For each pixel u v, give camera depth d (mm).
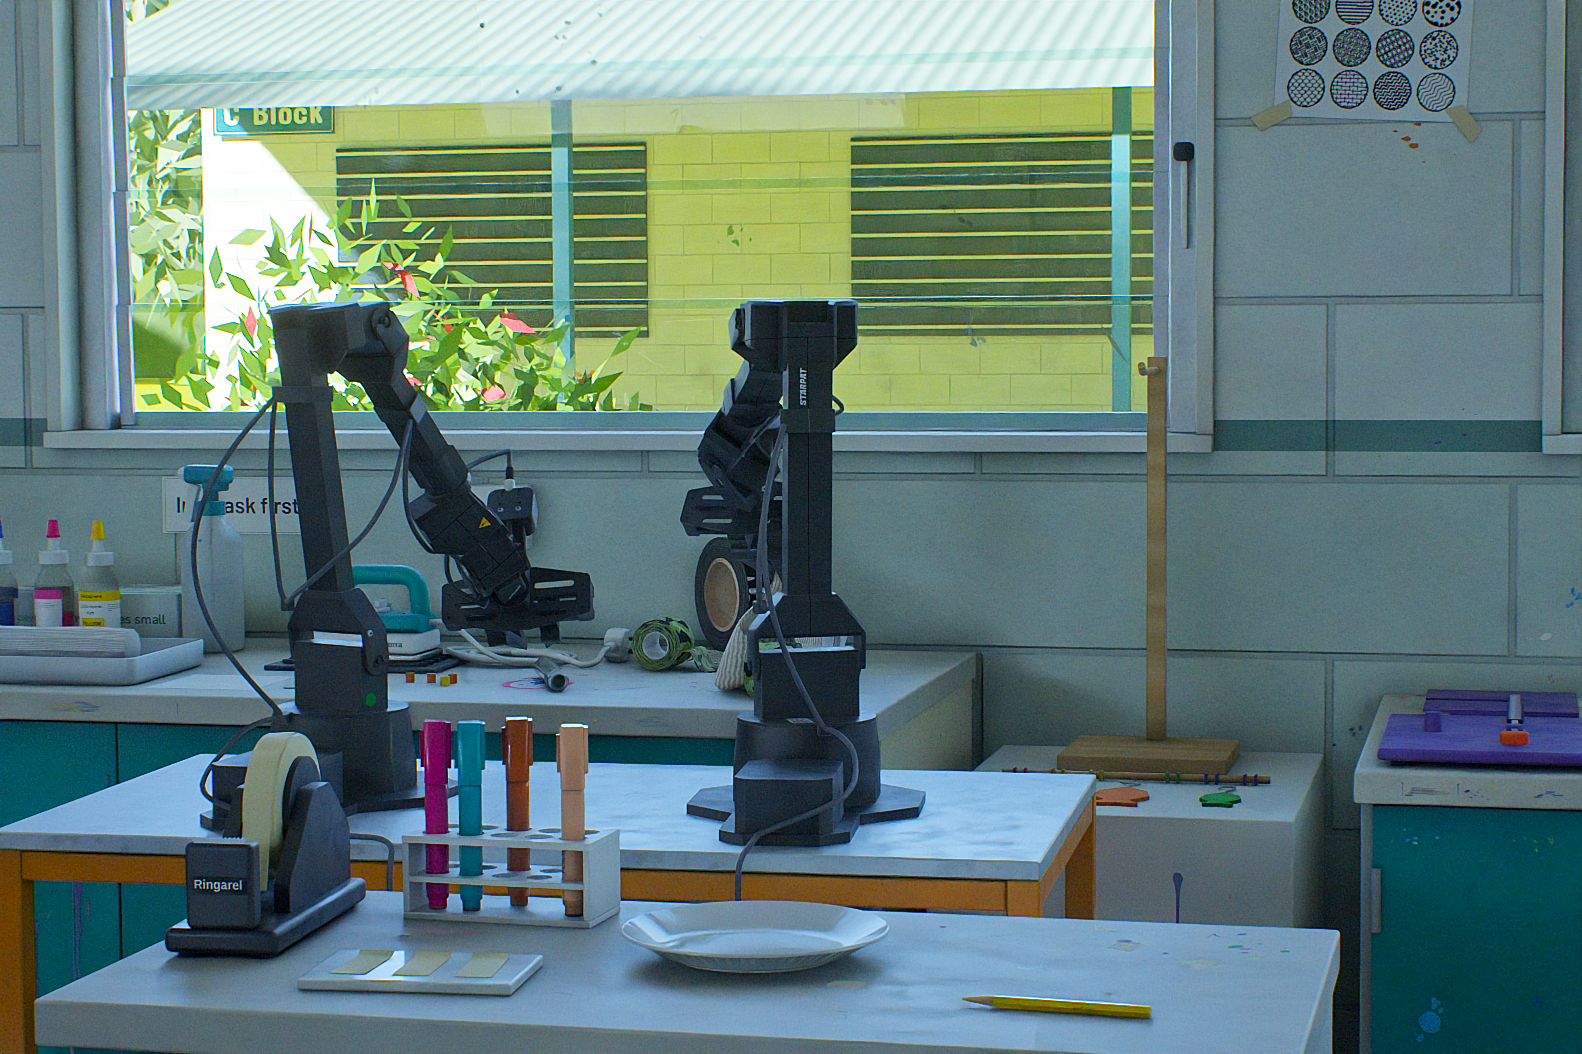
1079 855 2859
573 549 3629
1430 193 3364
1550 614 3363
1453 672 3393
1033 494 3492
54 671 3237
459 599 3029
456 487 2850
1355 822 3430
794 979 1960
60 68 3757
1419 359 3379
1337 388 3402
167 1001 1909
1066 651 3495
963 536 3515
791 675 2668
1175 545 3457
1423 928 2847
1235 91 3407
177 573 3754
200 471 3546
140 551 3764
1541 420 3352
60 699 3176
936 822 2611
